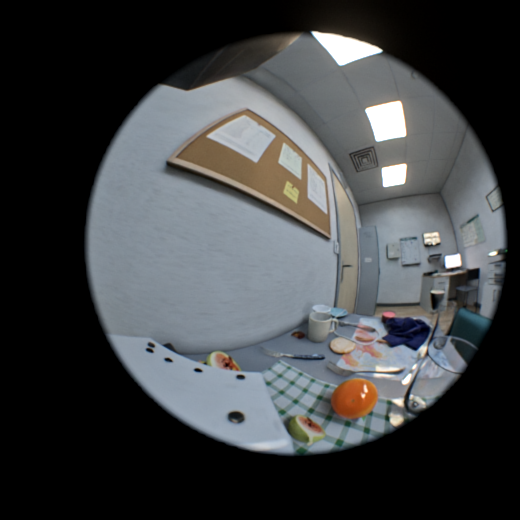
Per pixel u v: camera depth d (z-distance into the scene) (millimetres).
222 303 179
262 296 265
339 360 142
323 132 930
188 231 141
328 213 645
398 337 134
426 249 1130
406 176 1078
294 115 590
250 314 226
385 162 1072
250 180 252
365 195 2186
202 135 107
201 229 165
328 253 606
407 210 1587
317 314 325
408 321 144
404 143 504
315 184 558
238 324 193
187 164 105
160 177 63
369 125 568
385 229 2036
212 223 186
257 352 169
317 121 757
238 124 185
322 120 728
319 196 573
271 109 329
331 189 826
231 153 196
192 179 135
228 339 158
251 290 244
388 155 902
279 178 341
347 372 88
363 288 1541
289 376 100
